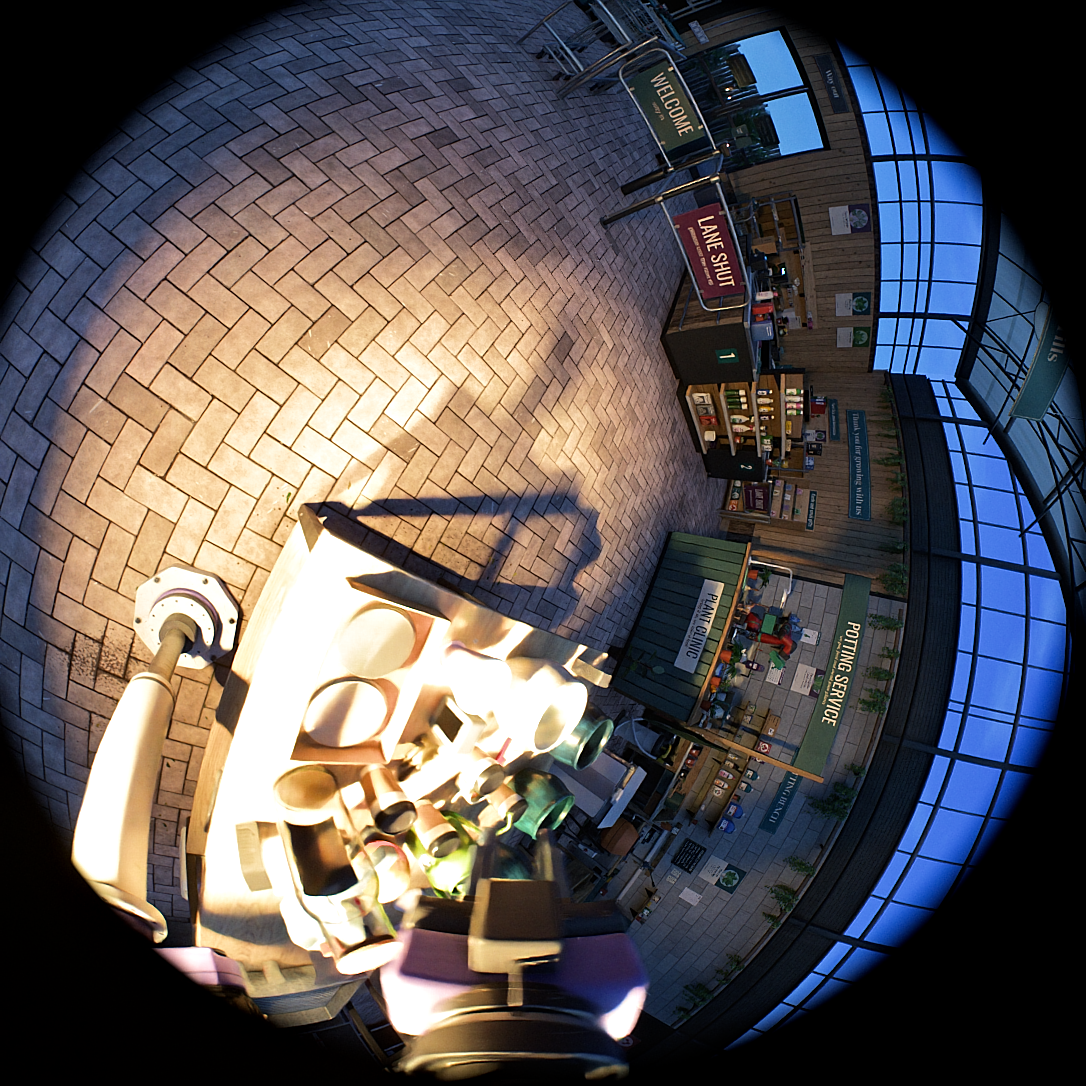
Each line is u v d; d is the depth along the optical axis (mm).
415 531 1284
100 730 398
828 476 4234
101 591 472
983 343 1791
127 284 383
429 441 1267
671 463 3088
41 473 299
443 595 437
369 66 536
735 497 5089
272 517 884
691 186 1289
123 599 529
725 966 1364
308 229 736
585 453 2019
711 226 1483
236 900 183
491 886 79
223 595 751
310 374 894
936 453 2924
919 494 3020
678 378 2935
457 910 76
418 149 878
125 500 528
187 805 586
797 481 4422
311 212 718
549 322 1625
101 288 320
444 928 65
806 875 1689
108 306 360
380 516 1168
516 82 1034
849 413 4291
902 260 2128
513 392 1532
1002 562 1627
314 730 302
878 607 2934
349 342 961
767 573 2715
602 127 1669
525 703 441
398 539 1235
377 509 1155
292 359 839
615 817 1434
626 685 2699
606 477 2232
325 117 571
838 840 1731
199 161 364
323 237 783
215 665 756
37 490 291
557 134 1370
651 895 2619
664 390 2784
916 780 1527
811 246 3112
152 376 531
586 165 1617
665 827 3193
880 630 2789
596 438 2079
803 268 3454
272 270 706
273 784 269
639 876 2948
